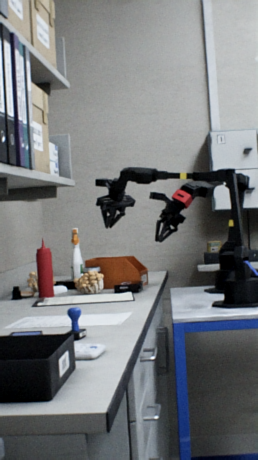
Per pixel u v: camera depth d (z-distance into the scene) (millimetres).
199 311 2488
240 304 2527
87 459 1107
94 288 2775
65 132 3709
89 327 1955
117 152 3693
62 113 3707
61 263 3729
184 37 3653
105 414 1101
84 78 3695
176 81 3662
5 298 2800
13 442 1112
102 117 3694
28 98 1982
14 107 1837
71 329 1788
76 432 1105
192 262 3681
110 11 3676
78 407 1136
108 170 3699
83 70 3694
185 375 2377
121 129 3688
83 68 3694
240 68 3638
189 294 3007
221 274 3000
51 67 2394
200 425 3701
